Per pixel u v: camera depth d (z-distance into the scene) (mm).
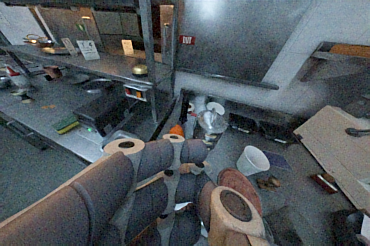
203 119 390
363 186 316
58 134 444
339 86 462
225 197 60
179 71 700
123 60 650
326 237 268
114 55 742
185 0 457
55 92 701
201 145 85
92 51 596
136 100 705
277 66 500
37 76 871
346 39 384
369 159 317
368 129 321
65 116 531
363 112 369
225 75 574
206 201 64
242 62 511
